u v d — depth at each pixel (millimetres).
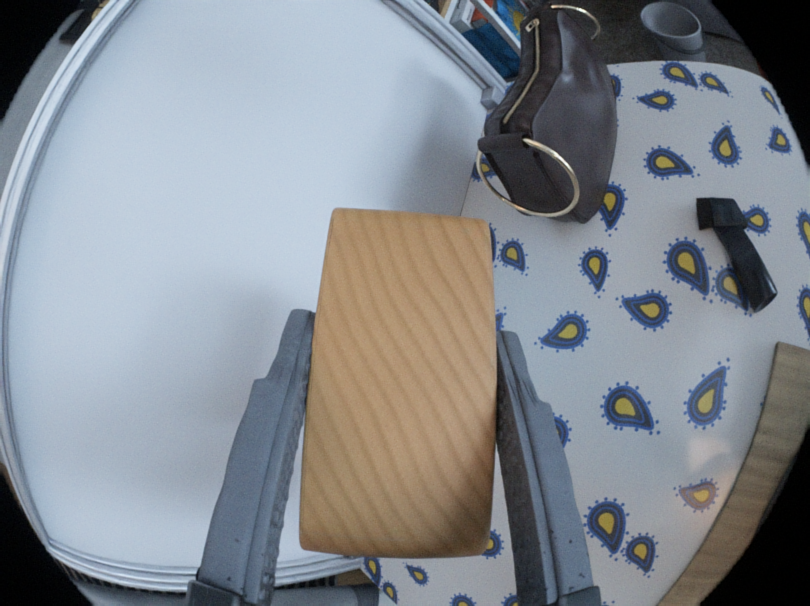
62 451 205
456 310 116
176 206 272
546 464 81
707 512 173
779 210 170
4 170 426
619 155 339
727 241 215
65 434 210
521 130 257
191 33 231
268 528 61
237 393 341
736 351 204
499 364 115
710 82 232
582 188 301
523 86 280
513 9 1224
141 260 259
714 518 163
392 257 121
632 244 314
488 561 330
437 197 481
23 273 173
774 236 178
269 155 322
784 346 151
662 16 680
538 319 384
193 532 312
